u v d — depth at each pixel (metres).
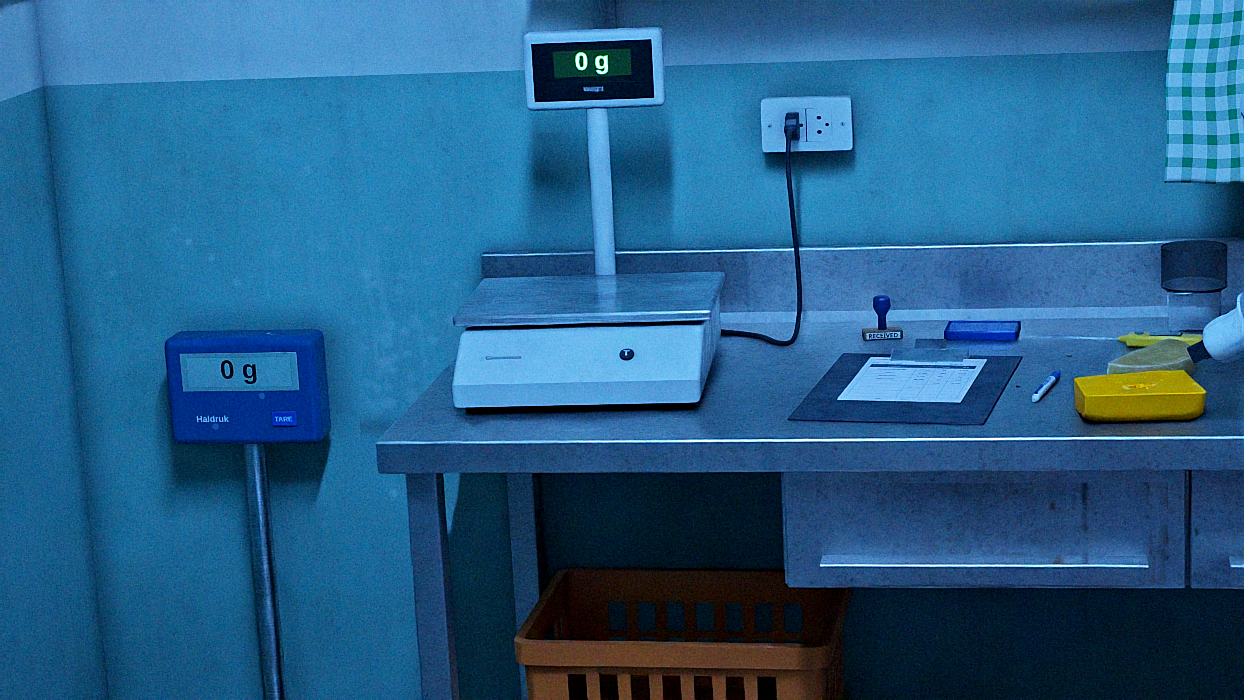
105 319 3.694
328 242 3.610
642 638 3.677
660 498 3.621
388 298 3.616
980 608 3.583
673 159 3.500
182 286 3.662
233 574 3.757
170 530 3.757
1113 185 3.411
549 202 3.544
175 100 3.597
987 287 3.448
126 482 3.750
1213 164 3.166
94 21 3.588
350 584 3.731
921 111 3.429
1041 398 3.034
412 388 3.642
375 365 3.643
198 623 3.786
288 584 3.747
